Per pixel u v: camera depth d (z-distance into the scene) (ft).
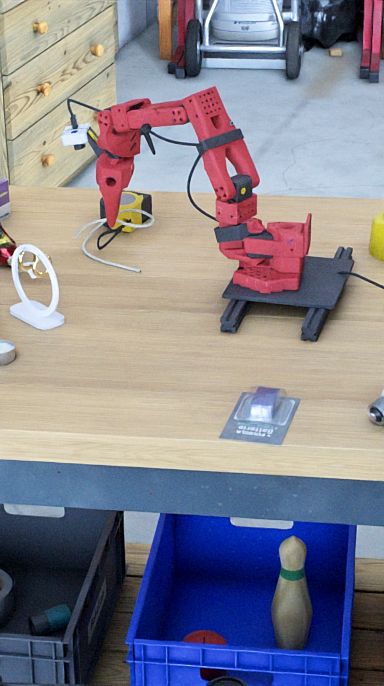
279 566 8.100
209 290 6.784
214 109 6.542
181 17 18.804
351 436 5.640
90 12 14.540
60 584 8.131
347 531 7.947
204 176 15.218
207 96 6.530
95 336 6.396
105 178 6.962
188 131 16.421
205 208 7.642
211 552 8.116
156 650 6.875
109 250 7.192
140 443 5.670
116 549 7.961
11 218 7.558
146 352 6.260
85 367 6.151
